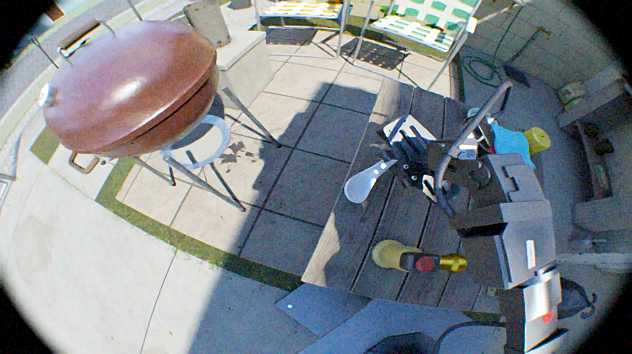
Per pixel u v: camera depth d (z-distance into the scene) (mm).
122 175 1021
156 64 266
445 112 449
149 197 977
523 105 1305
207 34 727
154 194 984
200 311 772
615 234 707
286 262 882
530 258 90
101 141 284
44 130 1187
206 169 1041
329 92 1241
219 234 920
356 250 334
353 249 335
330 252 333
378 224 357
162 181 1013
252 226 941
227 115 1171
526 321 77
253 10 1791
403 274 319
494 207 108
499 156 124
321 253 332
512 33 1198
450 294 301
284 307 789
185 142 745
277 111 1178
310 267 323
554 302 80
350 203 364
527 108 1295
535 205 104
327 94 1234
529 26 1025
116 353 601
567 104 1310
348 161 1066
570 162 1110
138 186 998
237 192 999
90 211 928
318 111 1181
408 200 368
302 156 1072
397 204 365
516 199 107
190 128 450
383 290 309
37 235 828
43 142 1132
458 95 1283
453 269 208
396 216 357
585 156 1145
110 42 237
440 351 338
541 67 1357
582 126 1013
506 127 443
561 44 983
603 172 828
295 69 1326
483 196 132
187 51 304
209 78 390
